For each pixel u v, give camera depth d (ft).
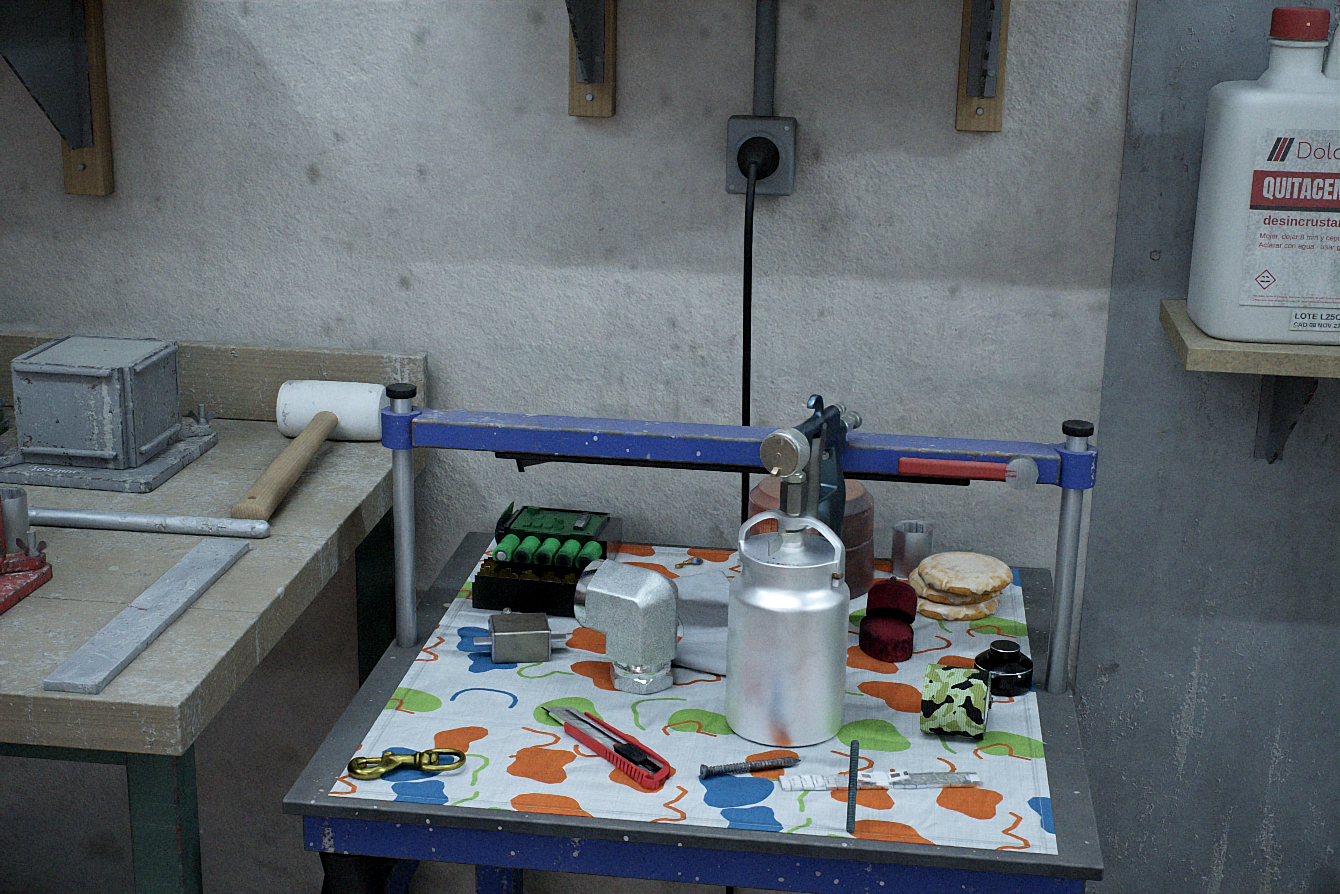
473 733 4.931
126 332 6.597
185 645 4.632
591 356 6.407
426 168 6.292
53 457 5.839
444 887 7.076
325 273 6.442
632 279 6.311
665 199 6.219
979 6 5.825
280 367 6.421
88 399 5.763
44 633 4.685
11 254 6.568
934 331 6.232
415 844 4.609
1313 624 6.338
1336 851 6.562
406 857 4.622
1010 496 6.361
